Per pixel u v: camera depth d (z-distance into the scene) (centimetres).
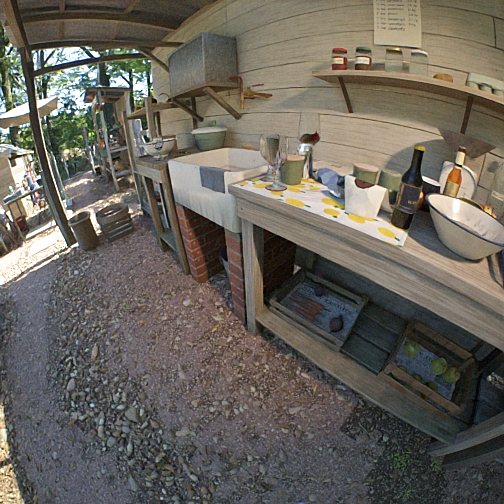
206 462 58.7
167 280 157.1
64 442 50.7
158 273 163.2
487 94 28.1
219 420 76.4
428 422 47.4
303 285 120.0
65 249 198.2
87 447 53.2
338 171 83.9
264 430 71.7
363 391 66.6
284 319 100.3
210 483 50.4
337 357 81.8
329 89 82.8
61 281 153.1
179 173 102.2
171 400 83.2
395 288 41.6
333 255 51.9
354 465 52.6
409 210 40.1
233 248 94.6
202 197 94.5
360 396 79.4
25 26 49.3
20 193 190.6
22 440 39.6
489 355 57.9
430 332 71.6
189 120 175.7
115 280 156.1
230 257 100.1
